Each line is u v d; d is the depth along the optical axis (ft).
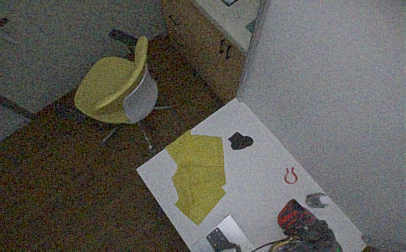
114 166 6.576
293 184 3.546
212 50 5.561
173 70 7.510
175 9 5.841
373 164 2.299
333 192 3.299
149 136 6.837
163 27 7.562
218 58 5.563
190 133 3.776
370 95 1.858
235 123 3.859
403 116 1.734
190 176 3.570
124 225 6.096
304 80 2.392
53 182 6.457
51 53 5.750
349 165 2.624
